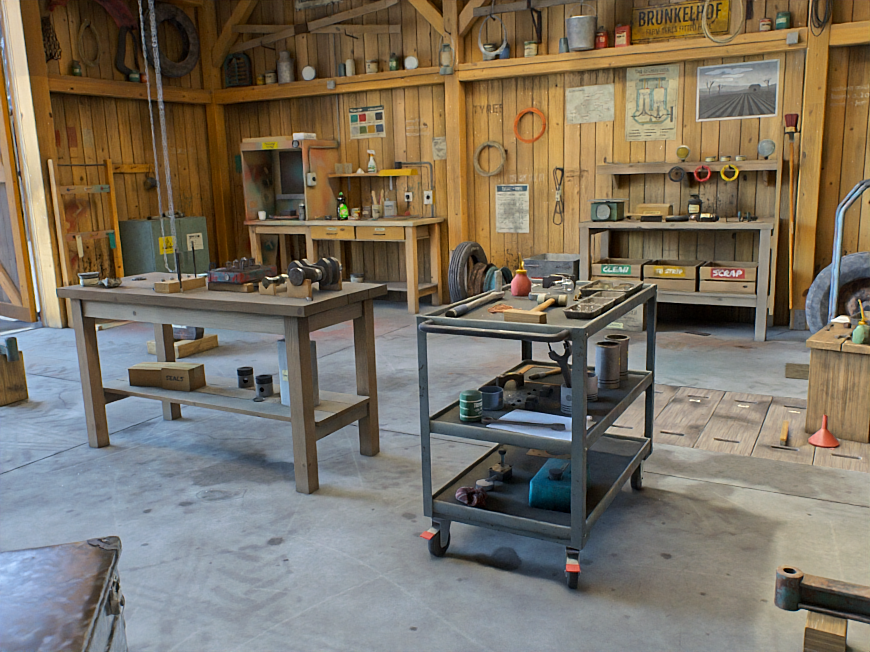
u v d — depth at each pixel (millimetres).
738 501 2957
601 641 2110
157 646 2149
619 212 6072
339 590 2410
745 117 5960
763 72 5841
